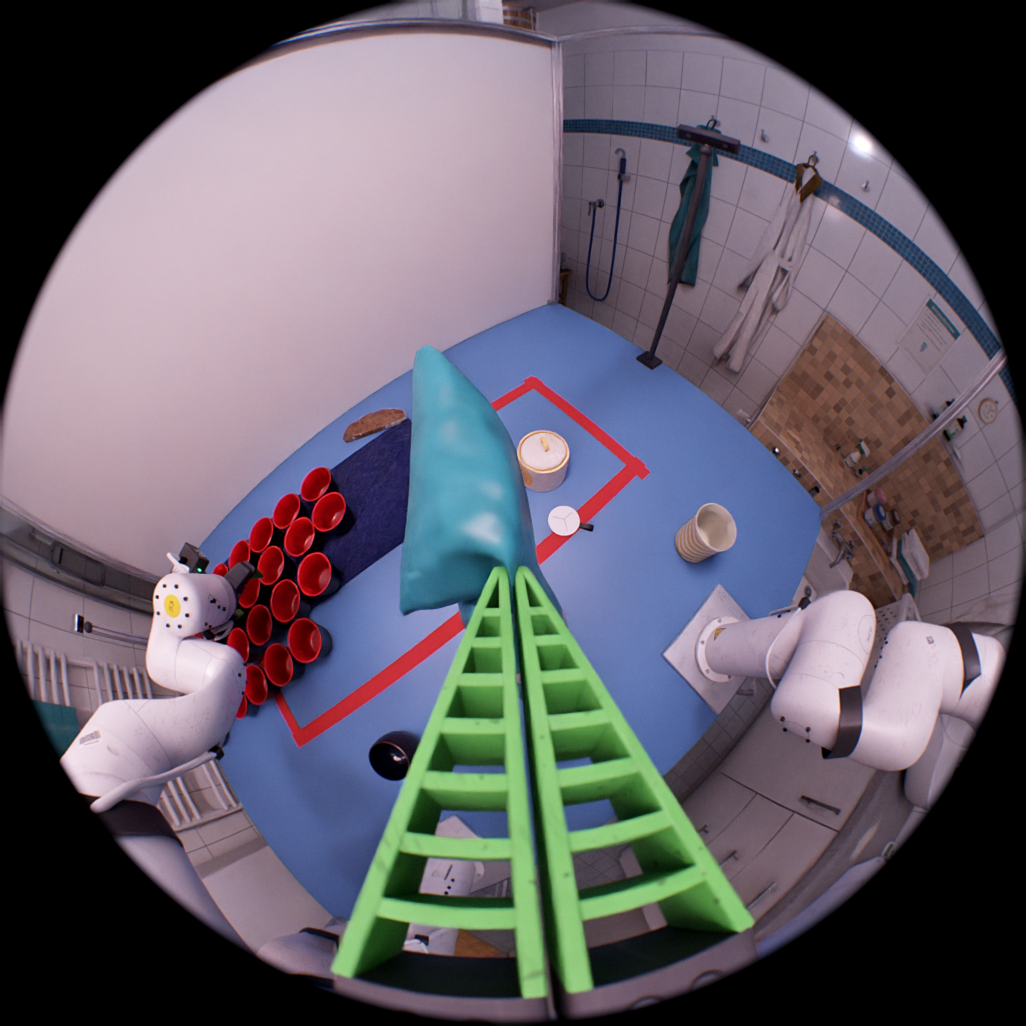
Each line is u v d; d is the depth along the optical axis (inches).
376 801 13.34
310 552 20.14
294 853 9.28
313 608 19.98
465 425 4.50
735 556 19.84
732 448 24.21
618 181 38.02
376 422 26.82
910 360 14.45
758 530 20.55
